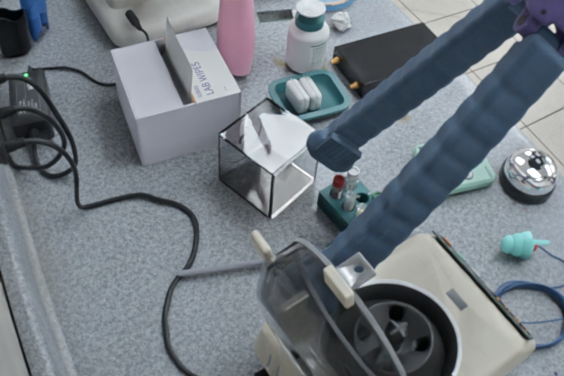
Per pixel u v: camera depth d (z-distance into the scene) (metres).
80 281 0.615
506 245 0.632
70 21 0.916
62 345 0.561
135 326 0.583
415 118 0.793
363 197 0.682
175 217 0.677
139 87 0.707
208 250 0.649
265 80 0.836
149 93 0.701
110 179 0.711
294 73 0.847
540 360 0.554
